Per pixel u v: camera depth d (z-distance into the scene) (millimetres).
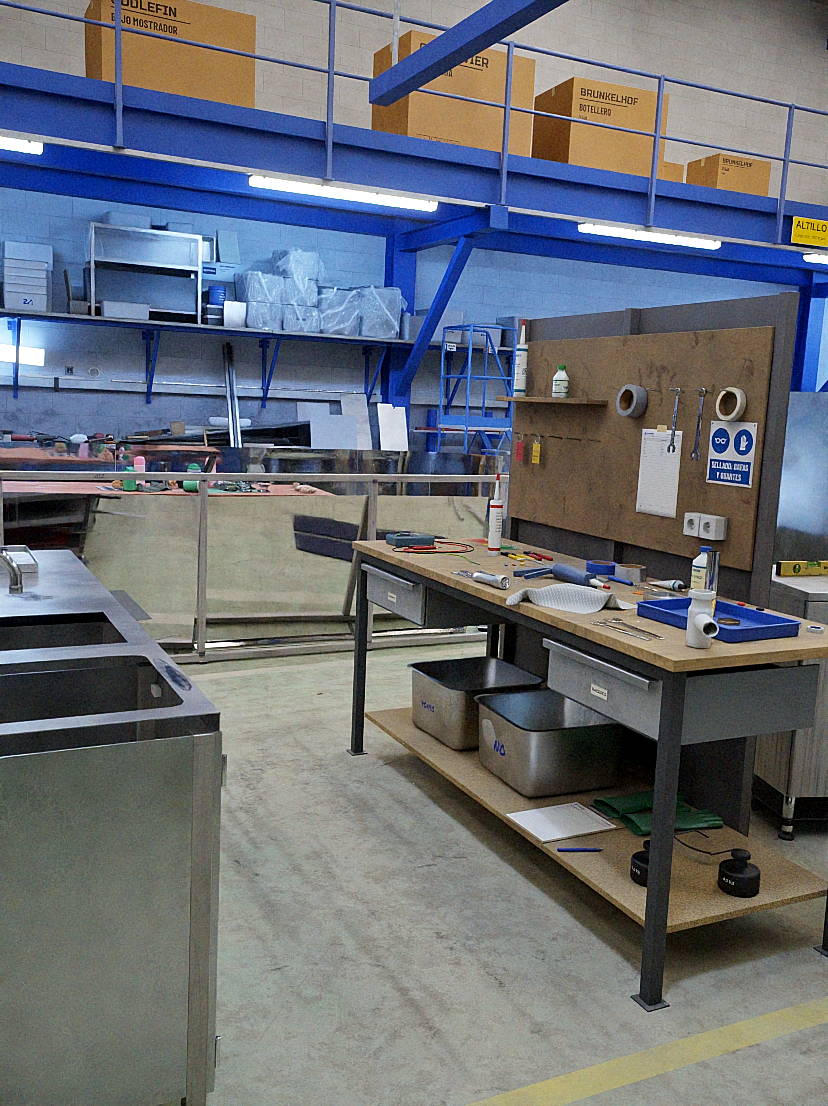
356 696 4221
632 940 2875
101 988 1844
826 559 6866
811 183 13316
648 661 2488
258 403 10465
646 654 2494
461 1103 2185
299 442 10362
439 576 3475
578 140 9795
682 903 2727
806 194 13307
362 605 4170
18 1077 1802
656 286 12474
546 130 10150
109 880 1820
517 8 3005
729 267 12811
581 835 3115
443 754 3780
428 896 3070
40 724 1757
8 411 9430
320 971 2650
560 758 3381
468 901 3050
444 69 3539
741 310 3248
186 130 7842
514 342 10292
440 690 3847
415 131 8946
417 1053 2341
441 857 3334
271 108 10087
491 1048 2371
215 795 1912
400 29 10554
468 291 11345
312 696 5049
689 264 12528
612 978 2681
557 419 4087
